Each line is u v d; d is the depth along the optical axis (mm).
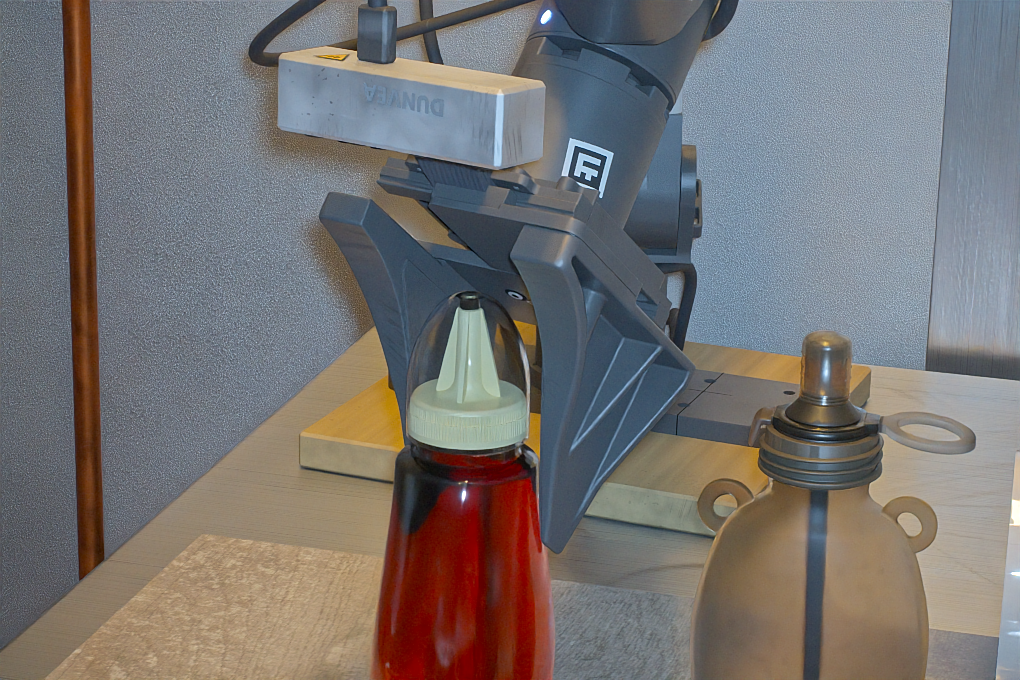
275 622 1013
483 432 846
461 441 846
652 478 1136
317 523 1124
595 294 839
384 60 809
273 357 1494
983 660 994
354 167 1446
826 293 1391
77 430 1515
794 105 1366
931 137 1351
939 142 1350
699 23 891
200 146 1468
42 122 1491
